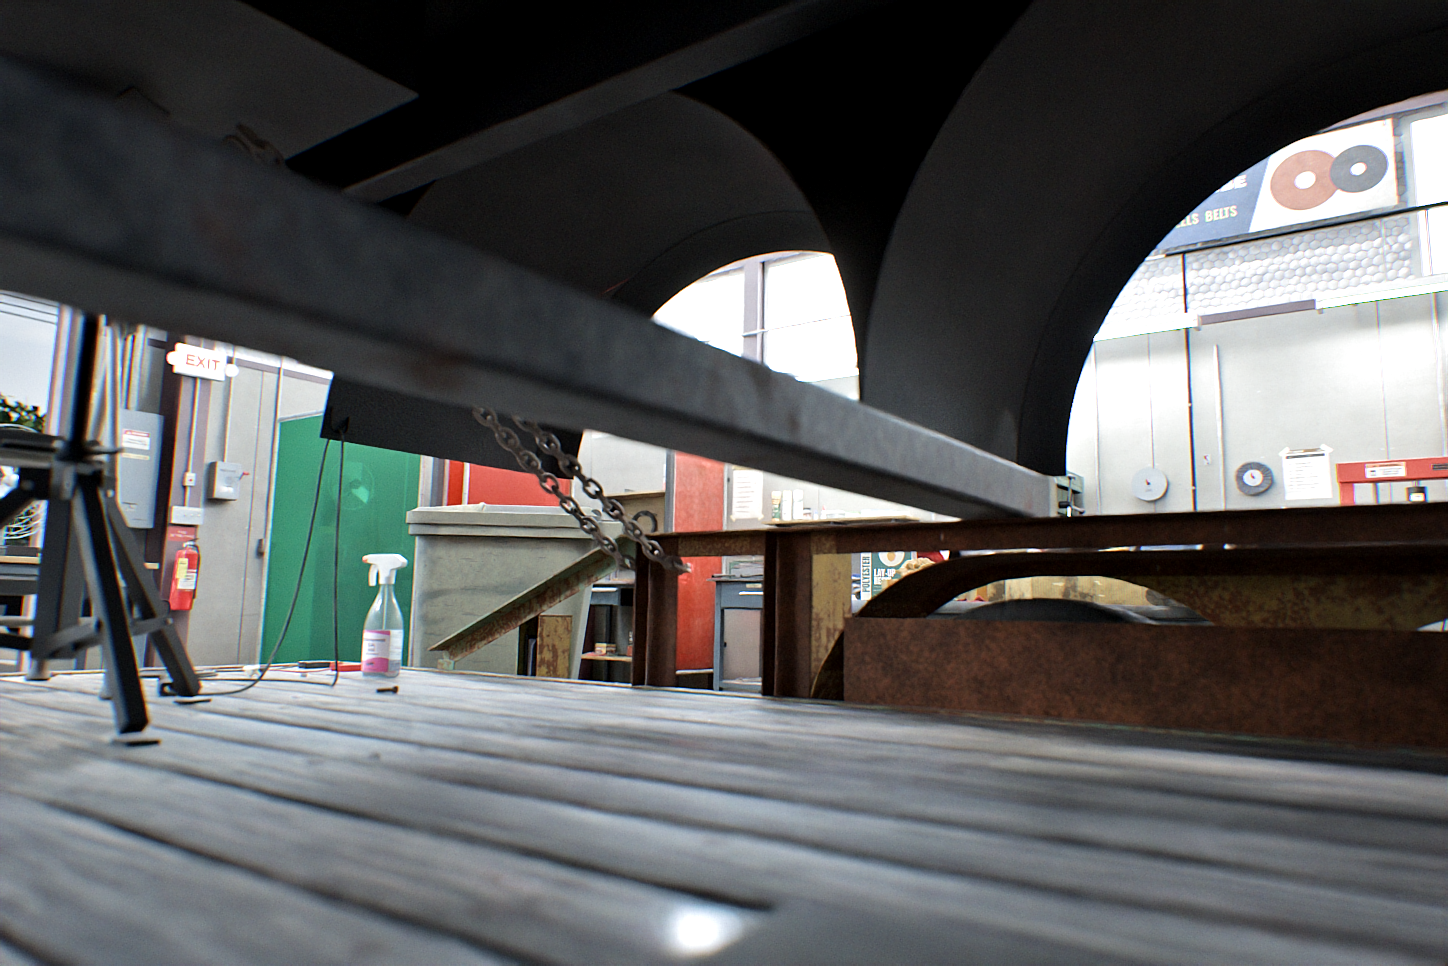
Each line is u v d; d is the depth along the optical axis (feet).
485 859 2.139
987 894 1.943
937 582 6.345
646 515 26.487
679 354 2.858
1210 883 2.059
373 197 5.886
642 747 3.925
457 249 2.202
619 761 3.551
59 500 4.411
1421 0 4.504
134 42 4.335
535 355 2.381
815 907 1.420
